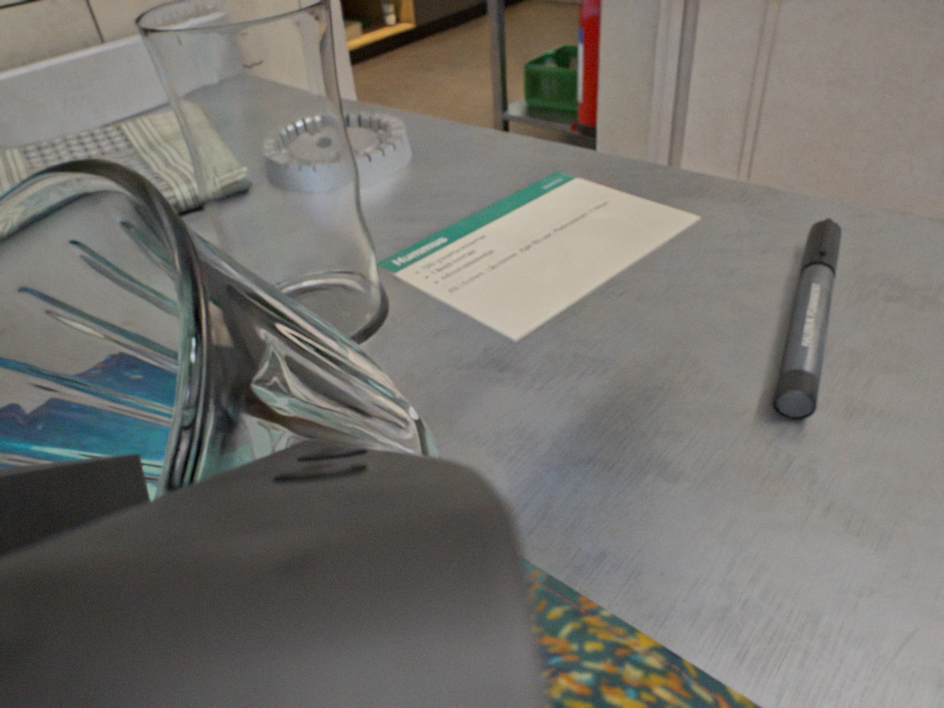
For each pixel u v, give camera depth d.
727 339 0.297
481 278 0.351
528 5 4.853
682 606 0.202
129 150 0.508
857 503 0.224
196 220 0.439
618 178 0.432
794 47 1.383
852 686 0.180
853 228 0.359
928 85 1.279
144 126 0.533
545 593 0.208
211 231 0.425
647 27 1.651
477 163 0.471
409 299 0.344
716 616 0.198
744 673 0.185
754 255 0.348
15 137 0.560
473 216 0.406
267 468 0.055
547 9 4.705
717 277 0.335
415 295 0.347
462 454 0.257
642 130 1.800
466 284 0.348
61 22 0.570
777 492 0.231
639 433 0.258
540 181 0.436
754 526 0.221
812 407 0.250
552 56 2.441
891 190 1.411
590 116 2.014
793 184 1.526
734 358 0.287
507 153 0.480
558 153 0.472
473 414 0.274
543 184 0.432
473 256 0.370
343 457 0.057
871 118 1.365
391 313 0.336
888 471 0.233
